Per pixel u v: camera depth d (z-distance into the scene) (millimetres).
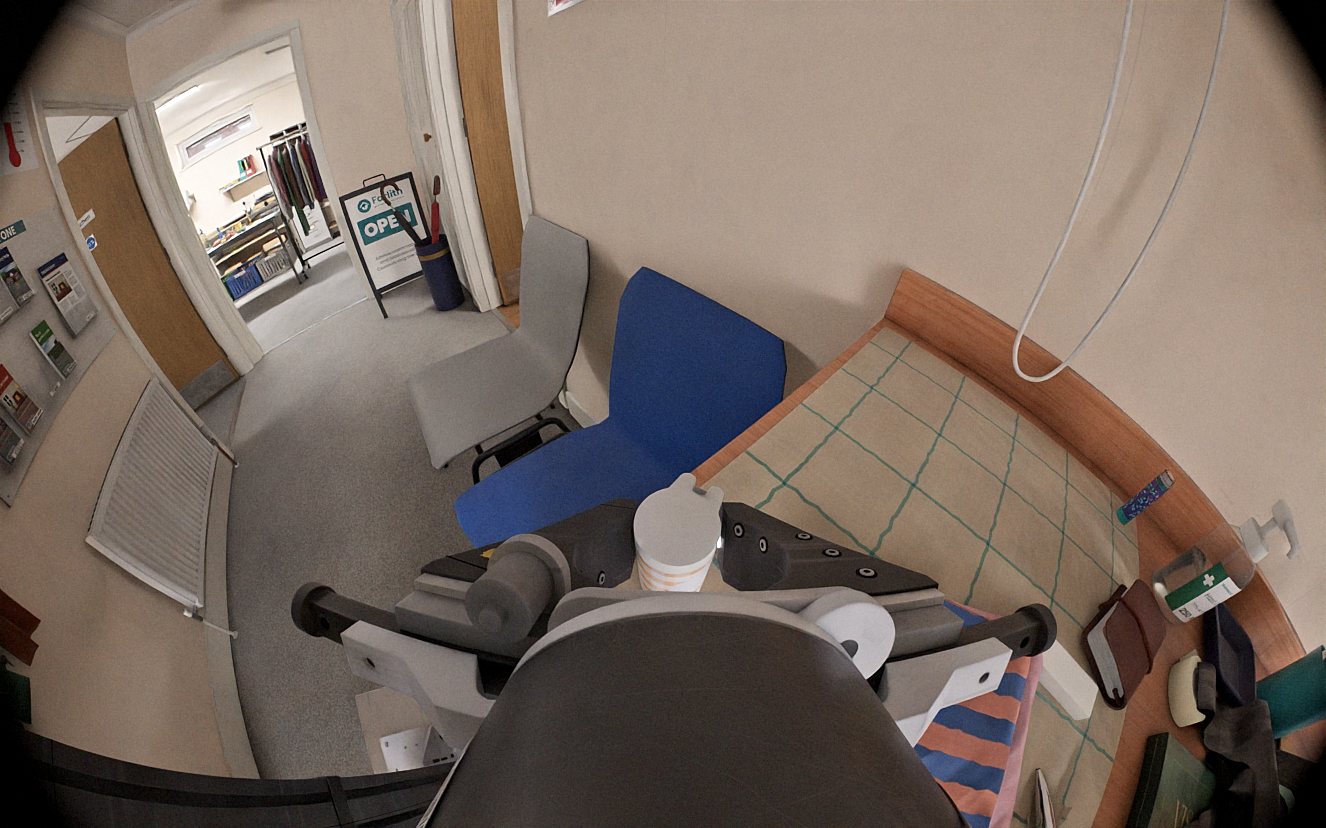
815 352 468
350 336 1856
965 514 190
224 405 1391
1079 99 111
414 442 1315
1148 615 97
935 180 250
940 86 194
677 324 610
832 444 228
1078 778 64
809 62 262
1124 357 174
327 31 872
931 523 187
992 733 95
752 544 113
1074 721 88
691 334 594
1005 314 258
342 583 885
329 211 3628
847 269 373
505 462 840
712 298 567
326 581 876
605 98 488
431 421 826
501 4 481
